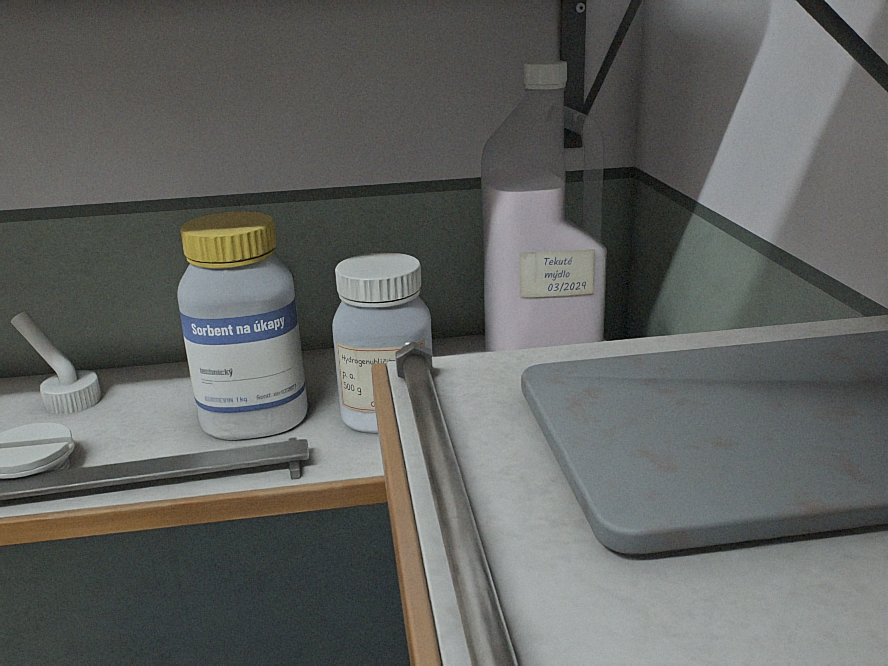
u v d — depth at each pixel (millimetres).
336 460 675
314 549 984
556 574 265
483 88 807
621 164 855
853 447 303
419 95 801
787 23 555
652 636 239
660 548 266
